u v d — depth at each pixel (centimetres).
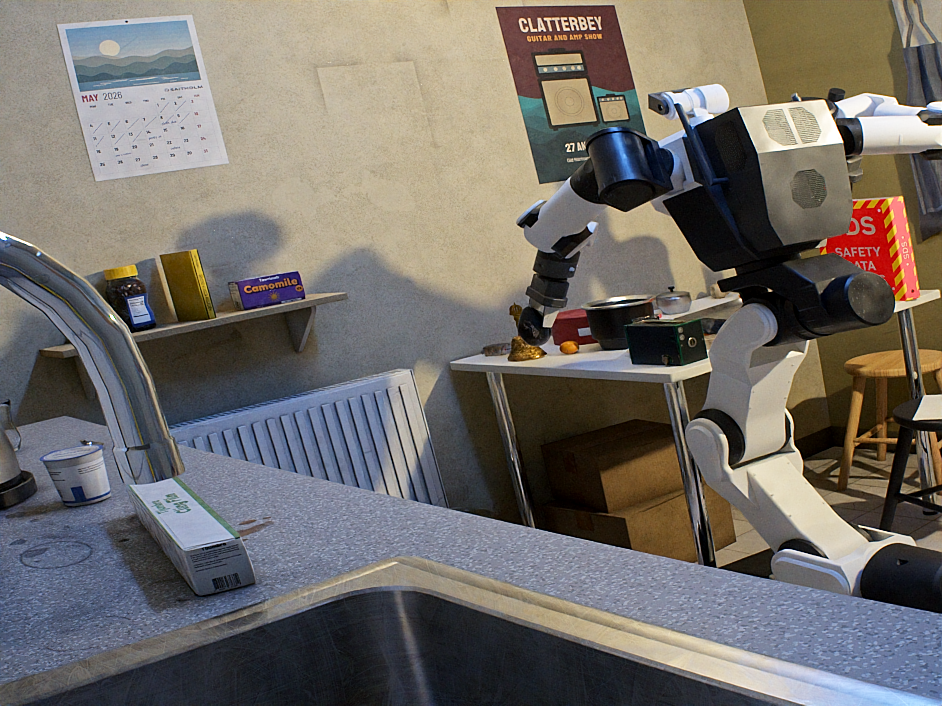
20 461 146.1
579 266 296.9
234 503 107.0
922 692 49.2
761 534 211.3
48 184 216.4
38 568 93.1
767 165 175.2
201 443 226.6
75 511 112.7
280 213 246.6
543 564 76.9
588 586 71.3
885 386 323.9
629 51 305.3
